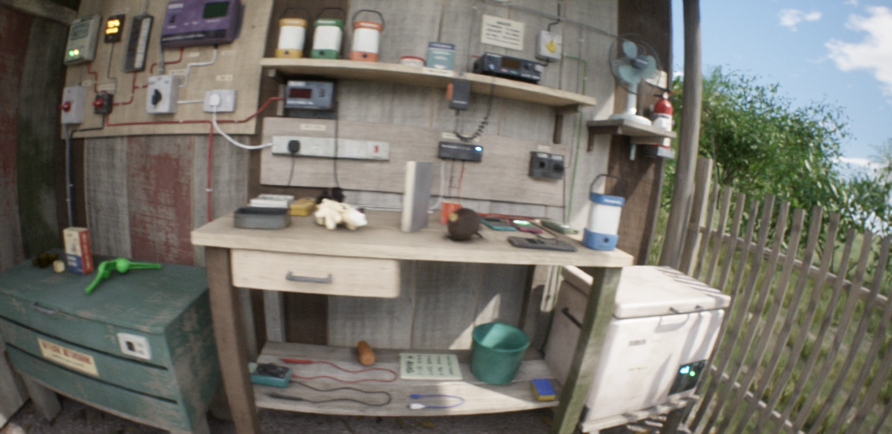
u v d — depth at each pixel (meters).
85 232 0.856
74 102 0.901
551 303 1.548
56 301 0.642
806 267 0.840
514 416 1.478
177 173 1.160
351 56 1.047
